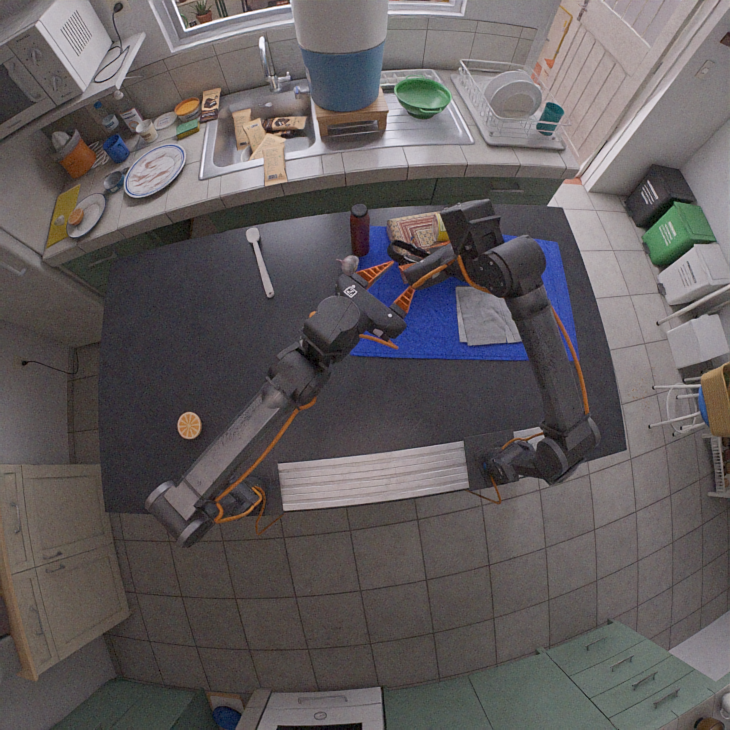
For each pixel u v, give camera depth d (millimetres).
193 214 1040
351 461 869
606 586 1513
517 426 921
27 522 980
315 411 936
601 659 1125
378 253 1023
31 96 532
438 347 963
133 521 1626
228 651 1475
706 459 1641
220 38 855
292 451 915
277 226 1053
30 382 1459
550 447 450
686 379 1719
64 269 1135
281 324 986
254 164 1009
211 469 451
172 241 1300
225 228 1211
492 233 431
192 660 1452
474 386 945
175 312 999
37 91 548
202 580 1566
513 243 389
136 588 1540
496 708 1051
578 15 1328
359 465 874
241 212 1143
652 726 609
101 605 1250
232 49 910
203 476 446
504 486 1663
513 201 1283
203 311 998
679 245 1621
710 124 1202
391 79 1077
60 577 1062
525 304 395
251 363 964
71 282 1183
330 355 505
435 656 1471
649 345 1807
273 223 1056
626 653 1084
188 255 1040
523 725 895
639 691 818
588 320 983
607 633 1308
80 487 1394
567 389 422
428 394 942
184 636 1486
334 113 944
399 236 953
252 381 953
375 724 1082
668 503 1598
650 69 1060
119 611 1355
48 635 855
